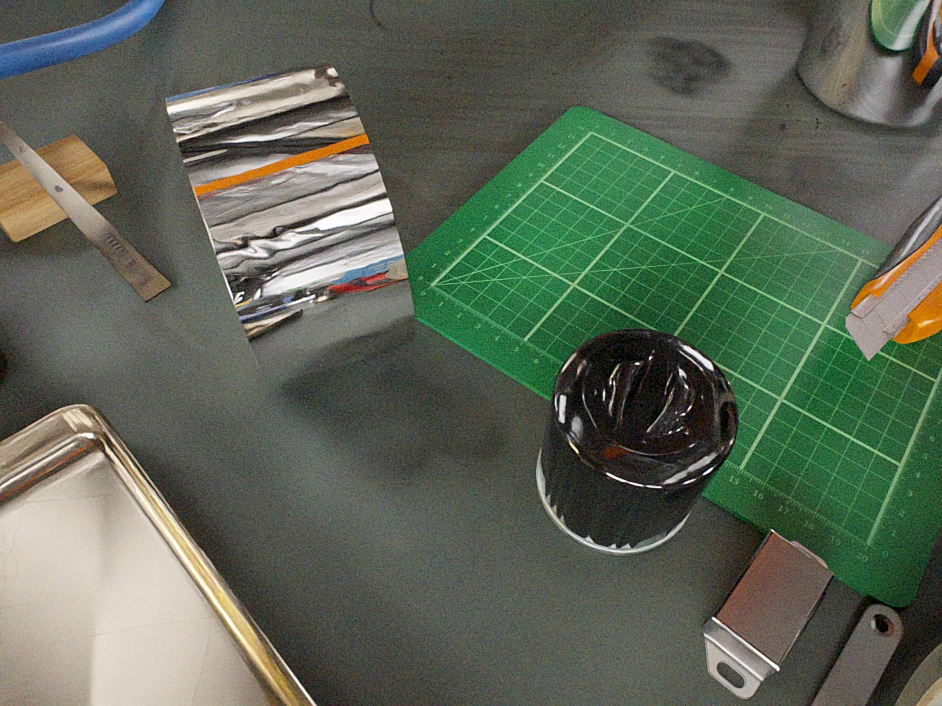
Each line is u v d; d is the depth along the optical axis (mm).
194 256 339
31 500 264
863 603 259
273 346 237
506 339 316
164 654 236
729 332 323
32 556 252
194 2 462
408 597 253
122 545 256
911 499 280
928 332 317
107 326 314
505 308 325
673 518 241
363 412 295
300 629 245
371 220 229
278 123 227
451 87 423
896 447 293
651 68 444
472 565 260
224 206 217
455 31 457
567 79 433
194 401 294
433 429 292
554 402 230
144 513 262
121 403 292
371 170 227
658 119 415
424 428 292
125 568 251
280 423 290
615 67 442
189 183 367
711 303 333
